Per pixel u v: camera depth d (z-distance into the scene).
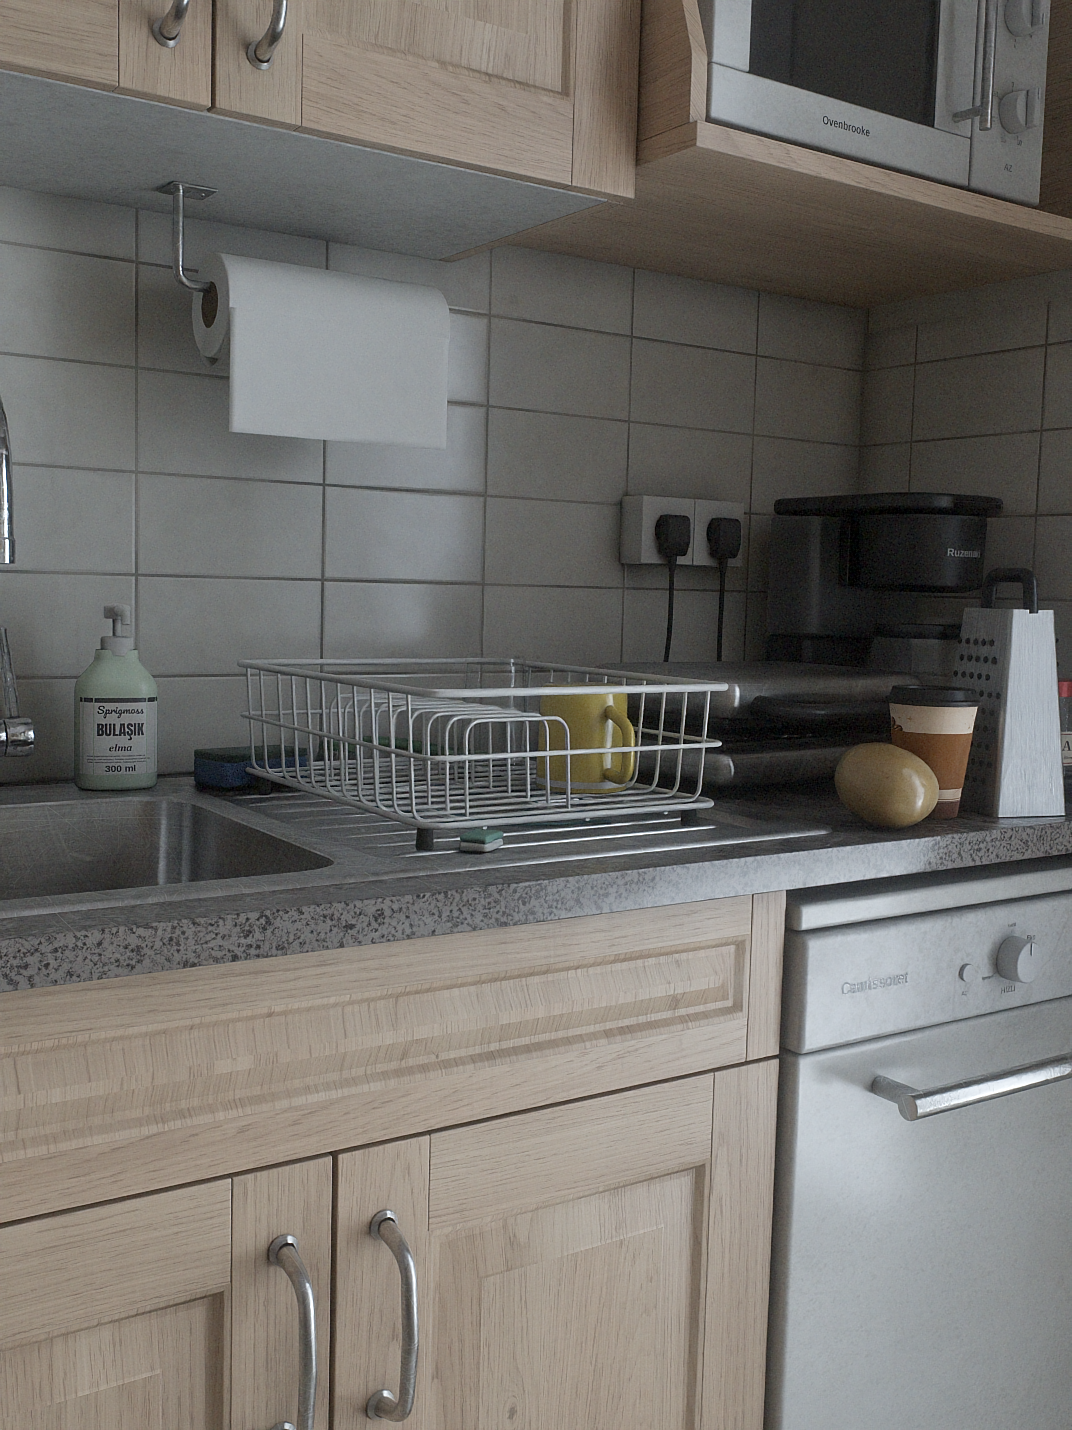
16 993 0.817
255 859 1.149
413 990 0.967
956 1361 1.309
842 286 1.770
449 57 1.183
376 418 1.370
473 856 1.042
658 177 1.322
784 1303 1.179
